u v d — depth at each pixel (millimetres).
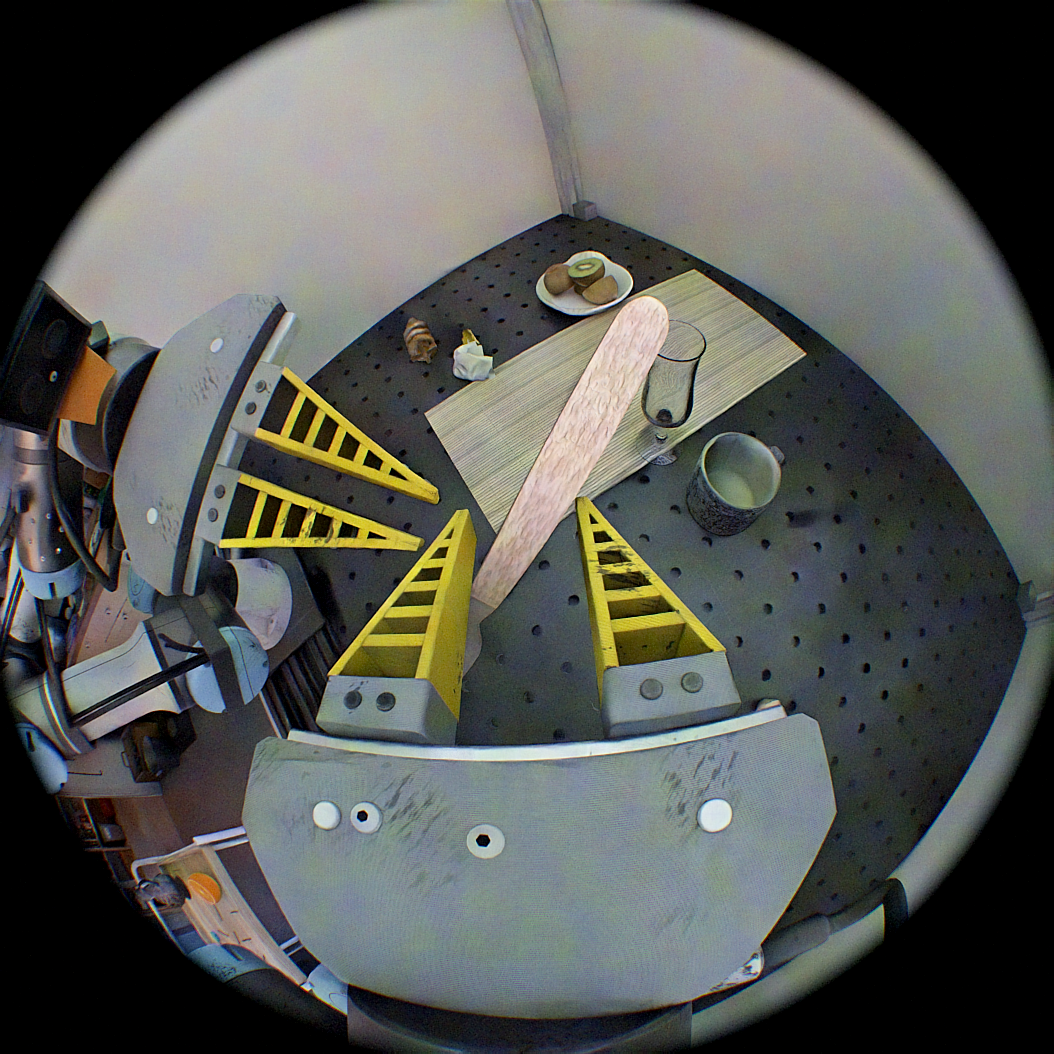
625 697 65
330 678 75
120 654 174
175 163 165
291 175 322
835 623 327
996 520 258
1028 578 197
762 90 167
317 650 415
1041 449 127
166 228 240
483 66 295
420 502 485
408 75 263
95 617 821
